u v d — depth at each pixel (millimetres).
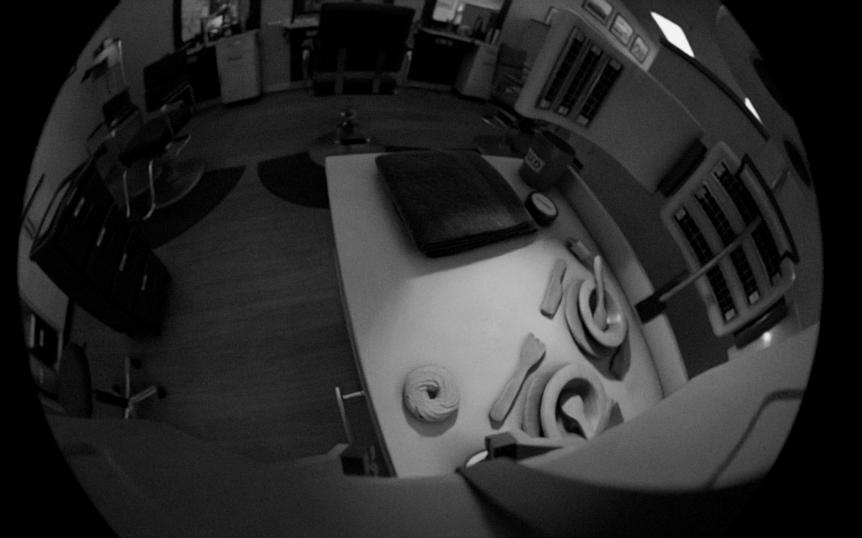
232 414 712
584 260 404
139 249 603
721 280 206
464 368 260
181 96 841
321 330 1005
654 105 244
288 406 807
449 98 2719
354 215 336
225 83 1530
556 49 224
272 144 1575
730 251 167
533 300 329
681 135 236
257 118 1756
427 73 2584
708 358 365
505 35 2212
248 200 1261
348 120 1446
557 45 219
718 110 204
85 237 253
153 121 783
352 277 288
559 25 192
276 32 1503
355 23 723
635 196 602
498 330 293
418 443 209
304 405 828
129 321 535
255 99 1915
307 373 898
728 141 215
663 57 289
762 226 104
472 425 228
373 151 1681
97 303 358
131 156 672
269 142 1583
